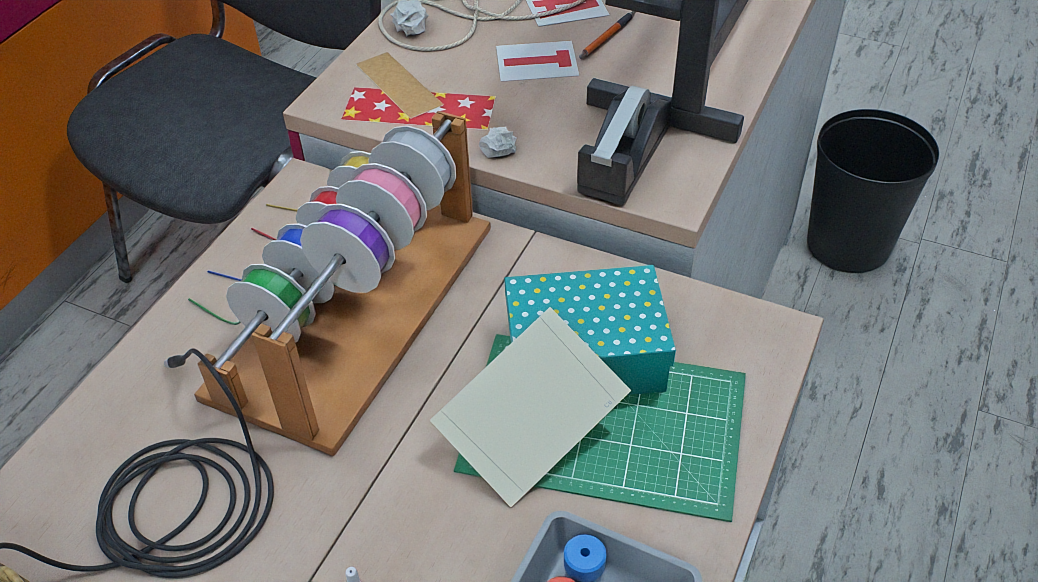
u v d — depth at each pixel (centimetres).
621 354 101.1
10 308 222.9
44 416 212.7
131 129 201.9
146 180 195.1
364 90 135.6
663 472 99.9
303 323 107.8
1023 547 187.2
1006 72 285.8
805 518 192.3
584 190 119.5
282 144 193.8
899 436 204.3
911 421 206.7
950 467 199.1
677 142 126.8
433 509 98.1
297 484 100.4
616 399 100.1
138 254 244.7
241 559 95.0
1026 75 284.6
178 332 114.2
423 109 132.3
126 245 246.9
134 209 250.2
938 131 268.9
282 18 213.8
